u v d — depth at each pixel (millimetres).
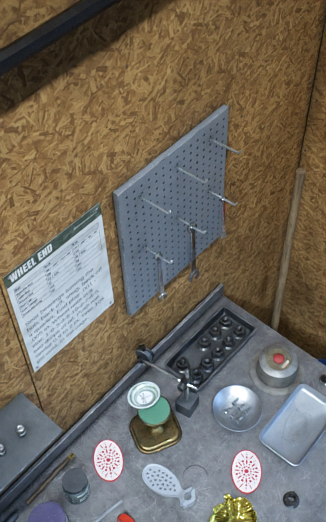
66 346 1890
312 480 2115
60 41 1286
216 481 2118
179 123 1731
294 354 2285
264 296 2941
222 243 2319
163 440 2178
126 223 1750
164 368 2348
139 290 1997
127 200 1697
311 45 2050
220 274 2448
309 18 1955
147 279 1999
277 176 2371
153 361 2355
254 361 2346
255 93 1946
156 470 2139
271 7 1775
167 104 1648
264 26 1797
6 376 1743
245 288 2715
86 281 1785
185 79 1651
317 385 2298
